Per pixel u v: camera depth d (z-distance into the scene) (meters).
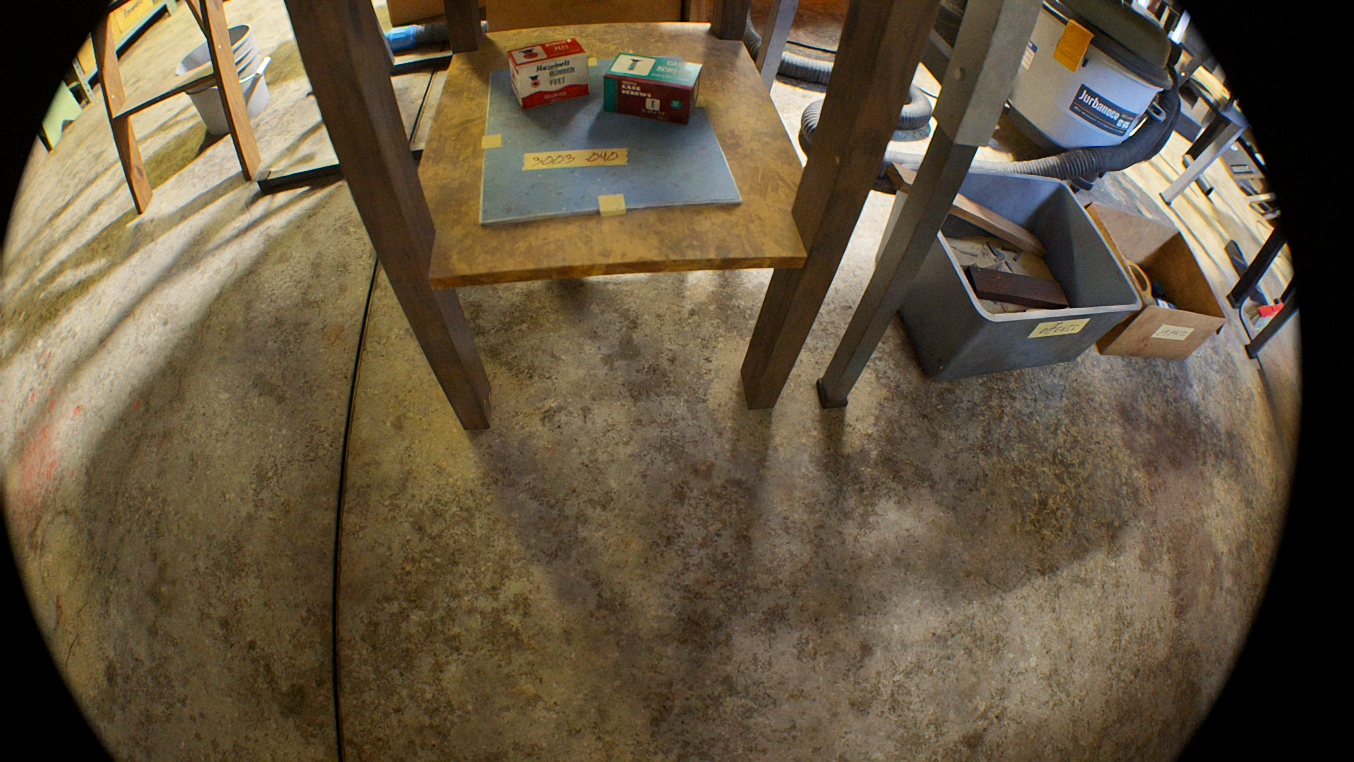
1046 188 0.855
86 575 0.595
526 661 0.632
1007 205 0.888
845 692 0.619
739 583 0.691
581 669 0.631
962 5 1.272
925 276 0.799
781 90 1.230
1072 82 0.915
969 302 0.693
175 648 0.574
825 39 1.406
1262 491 0.738
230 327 0.853
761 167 0.599
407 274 0.496
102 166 1.161
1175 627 0.618
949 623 0.660
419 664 0.619
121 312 0.867
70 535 0.623
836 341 0.875
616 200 0.553
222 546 0.665
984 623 0.657
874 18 0.327
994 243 0.944
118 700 0.504
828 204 0.473
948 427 0.807
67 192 1.115
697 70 0.601
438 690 0.605
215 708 0.542
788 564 0.704
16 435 0.697
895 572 0.698
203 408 0.772
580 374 0.830
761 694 0.620
